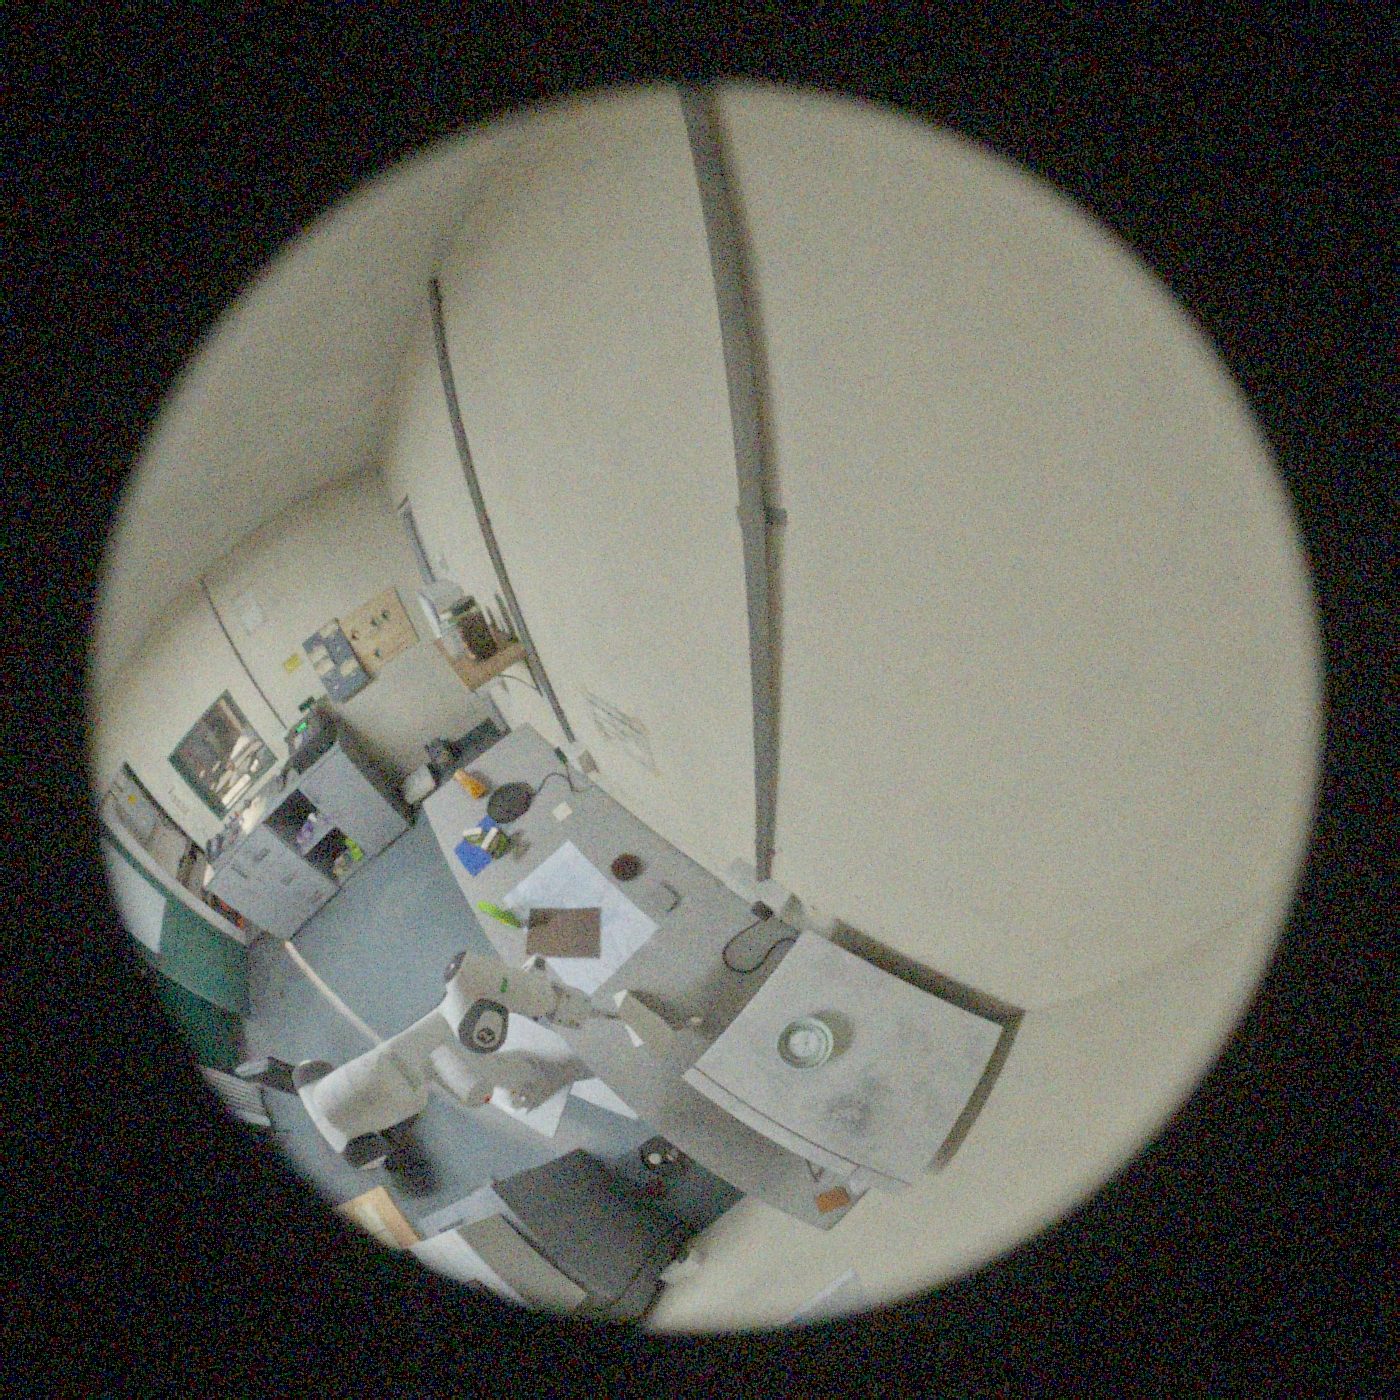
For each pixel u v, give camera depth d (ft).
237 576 2.979
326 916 4.964
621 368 0.840
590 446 1.143
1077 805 0.655
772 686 1.285
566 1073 2.104
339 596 5.339
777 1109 1.107
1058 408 0.303
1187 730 0.334
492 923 2.828
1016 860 0.893
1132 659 0.419
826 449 0.688
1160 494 0.227
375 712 6.915
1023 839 0.842
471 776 4.142
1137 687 0.428
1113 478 0.295
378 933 4.952
